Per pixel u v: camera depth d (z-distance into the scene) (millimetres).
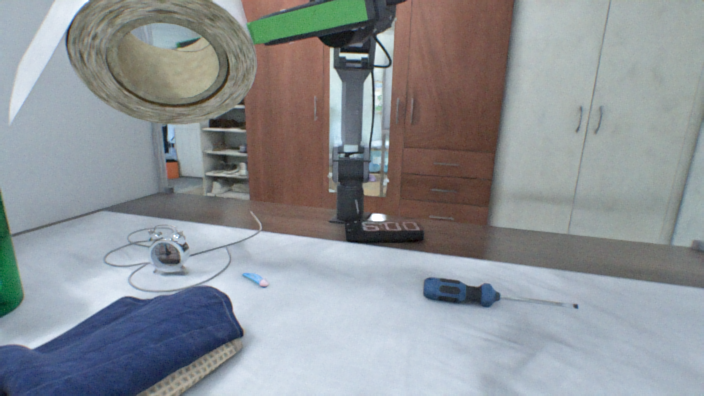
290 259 657
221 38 223
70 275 577
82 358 314
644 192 2196
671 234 2211
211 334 383
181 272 596
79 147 862
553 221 2377
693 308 528
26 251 661
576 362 408
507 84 2265
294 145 2707
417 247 731
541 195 2360
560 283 593
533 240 786
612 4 2027
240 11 232
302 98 2605
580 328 472
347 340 436
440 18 2238
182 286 552
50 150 801
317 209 973
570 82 2169
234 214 912
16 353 309
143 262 613
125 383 302
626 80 2091
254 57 242
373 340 437
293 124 2670
